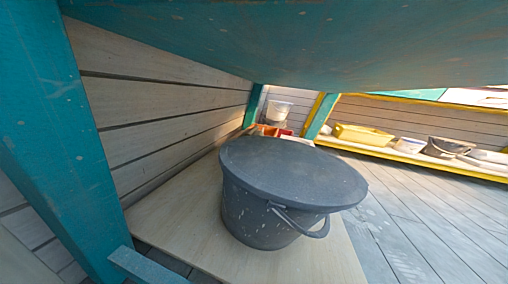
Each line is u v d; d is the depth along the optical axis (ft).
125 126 1.006
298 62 0.708
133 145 1.112
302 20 0.315
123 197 1.209
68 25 0.613
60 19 0.425
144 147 1.215
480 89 2.835
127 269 0.878
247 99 3.602
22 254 0.744
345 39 0.380
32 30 0.389
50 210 0.580
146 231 1.061
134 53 0.884
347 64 0.624
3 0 0.340
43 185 0.522
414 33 0.306
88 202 0.690
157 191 1.447
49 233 0.821
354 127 4.878
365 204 2.480
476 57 0.382
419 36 0.315
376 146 4.126
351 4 0.243
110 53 0.777
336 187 0.731
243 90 3.105
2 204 0.626
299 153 1.104
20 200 0.670
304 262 0.999
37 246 0.805
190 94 1.513
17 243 0.712
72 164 0.578
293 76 1.247
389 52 0.428
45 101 0.455
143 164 1.273
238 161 0.859
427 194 3.045
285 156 1.017
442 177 3.985
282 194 0.623
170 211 1.247
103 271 0.938
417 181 3.559
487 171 3.332
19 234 0.709
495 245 2.005
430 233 2.059
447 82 0.706
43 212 0.644
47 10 0.399
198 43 0.610
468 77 0.574
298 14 0.294
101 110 0.835
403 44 0.364
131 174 1.194
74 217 0.657
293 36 0.406
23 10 0.367
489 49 0.331
